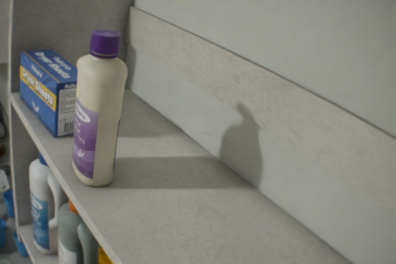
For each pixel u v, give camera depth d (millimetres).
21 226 843
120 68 429
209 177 567
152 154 591
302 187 501
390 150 381
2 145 1716
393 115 386
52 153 530
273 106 502
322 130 448
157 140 635
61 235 611
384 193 393
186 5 631
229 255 424
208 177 566
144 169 548
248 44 537
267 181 550
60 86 532
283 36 487
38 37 660
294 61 480
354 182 422
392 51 374
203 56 597
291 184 515
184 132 684
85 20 706
